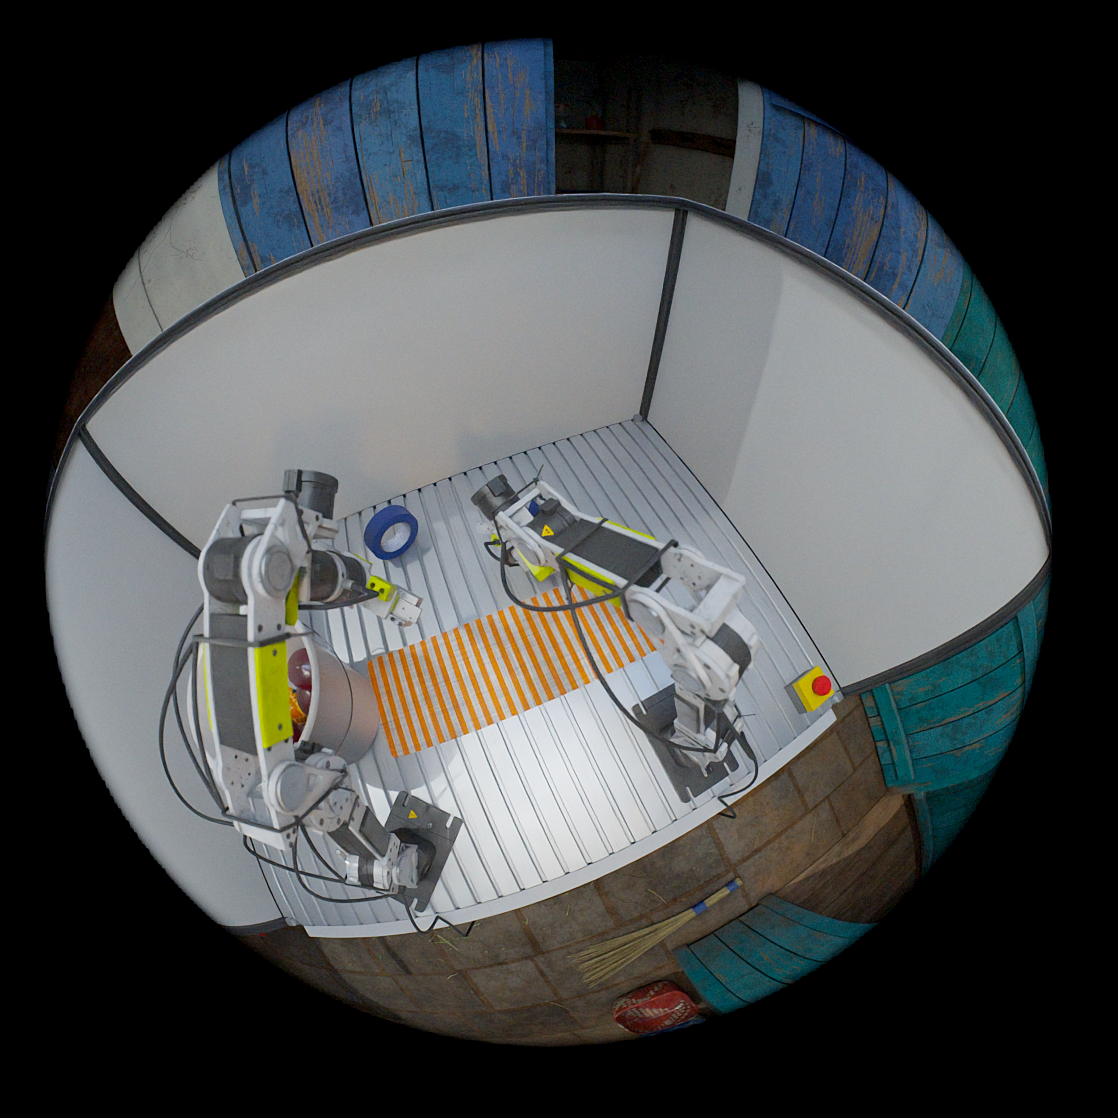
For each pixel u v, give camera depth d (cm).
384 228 40.8
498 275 56.7
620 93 92.6
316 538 35.5
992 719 50.6
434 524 86.2
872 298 31.7
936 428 31.8
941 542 35.7
